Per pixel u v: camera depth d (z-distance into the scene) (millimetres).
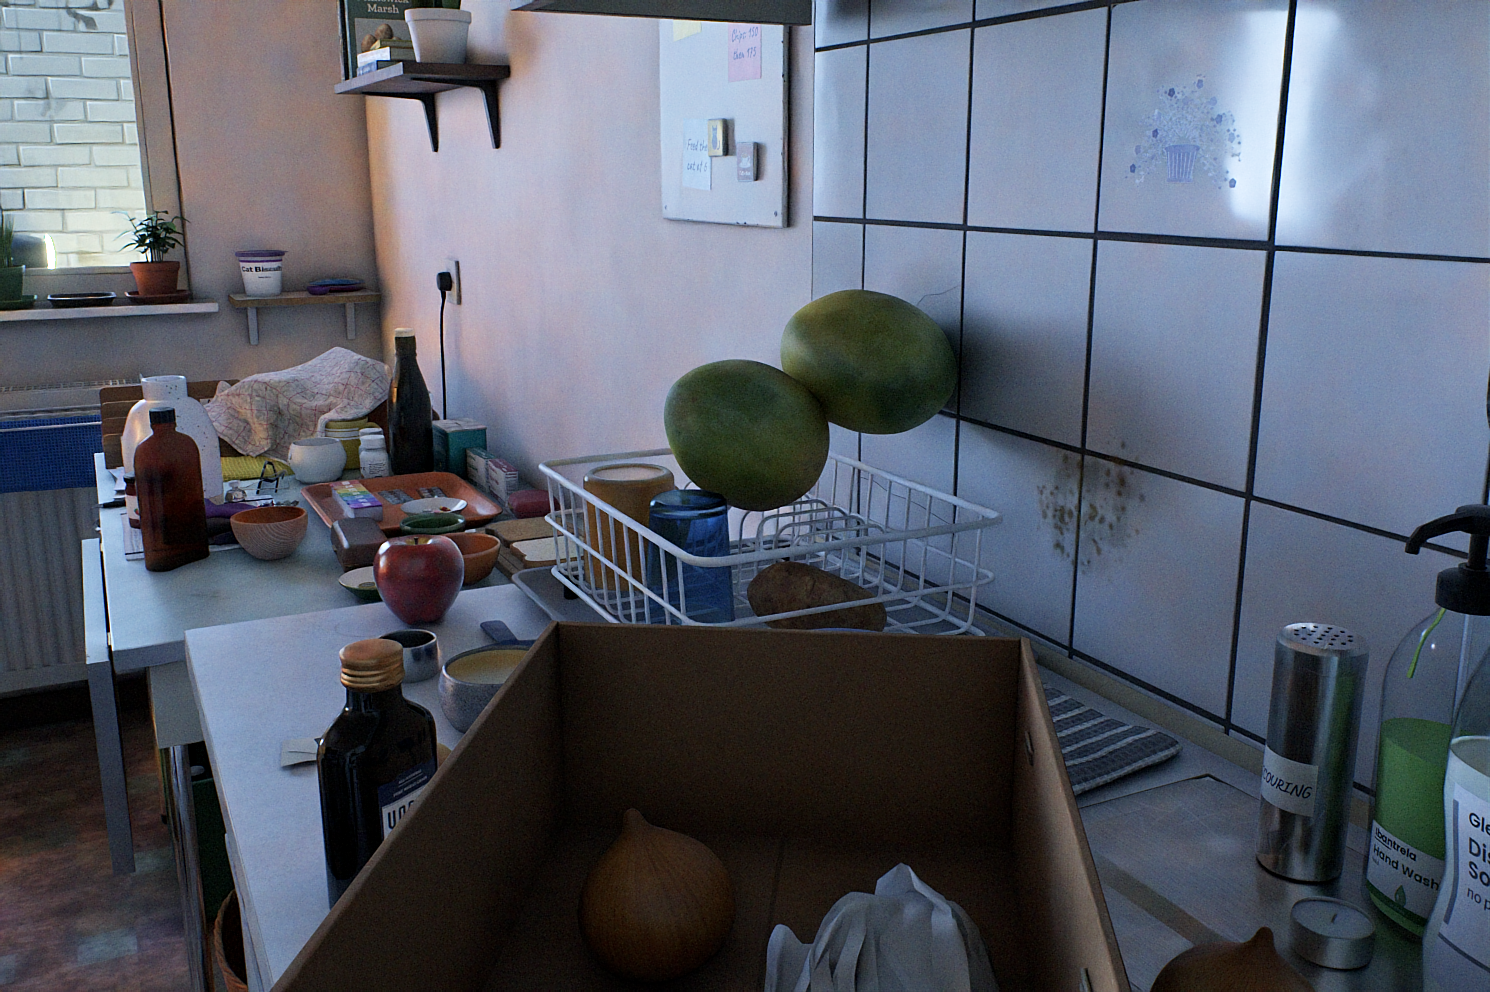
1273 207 791
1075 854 488
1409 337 718
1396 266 720
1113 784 823
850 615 958
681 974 597
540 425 2149
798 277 1322
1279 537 813
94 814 2643
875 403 1032
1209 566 868
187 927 1628
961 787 723
